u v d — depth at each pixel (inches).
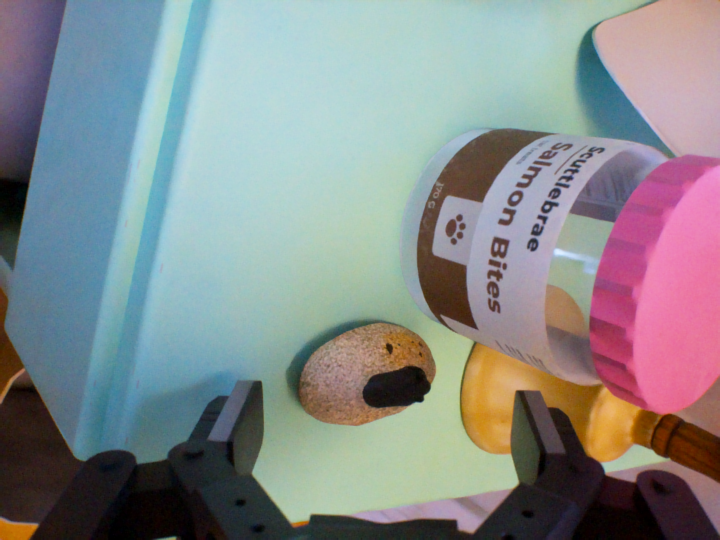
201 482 5.73
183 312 7.69
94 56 9.34
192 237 7.53
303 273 8.58
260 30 7.41
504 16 9.63
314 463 9.49
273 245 8.21
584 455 6.30
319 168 8.34
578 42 10.78
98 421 8.02
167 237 7.37
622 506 5.85
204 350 7.97
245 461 7.06
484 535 4.88
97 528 5.11
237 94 7.44
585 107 11.30
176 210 7.35
